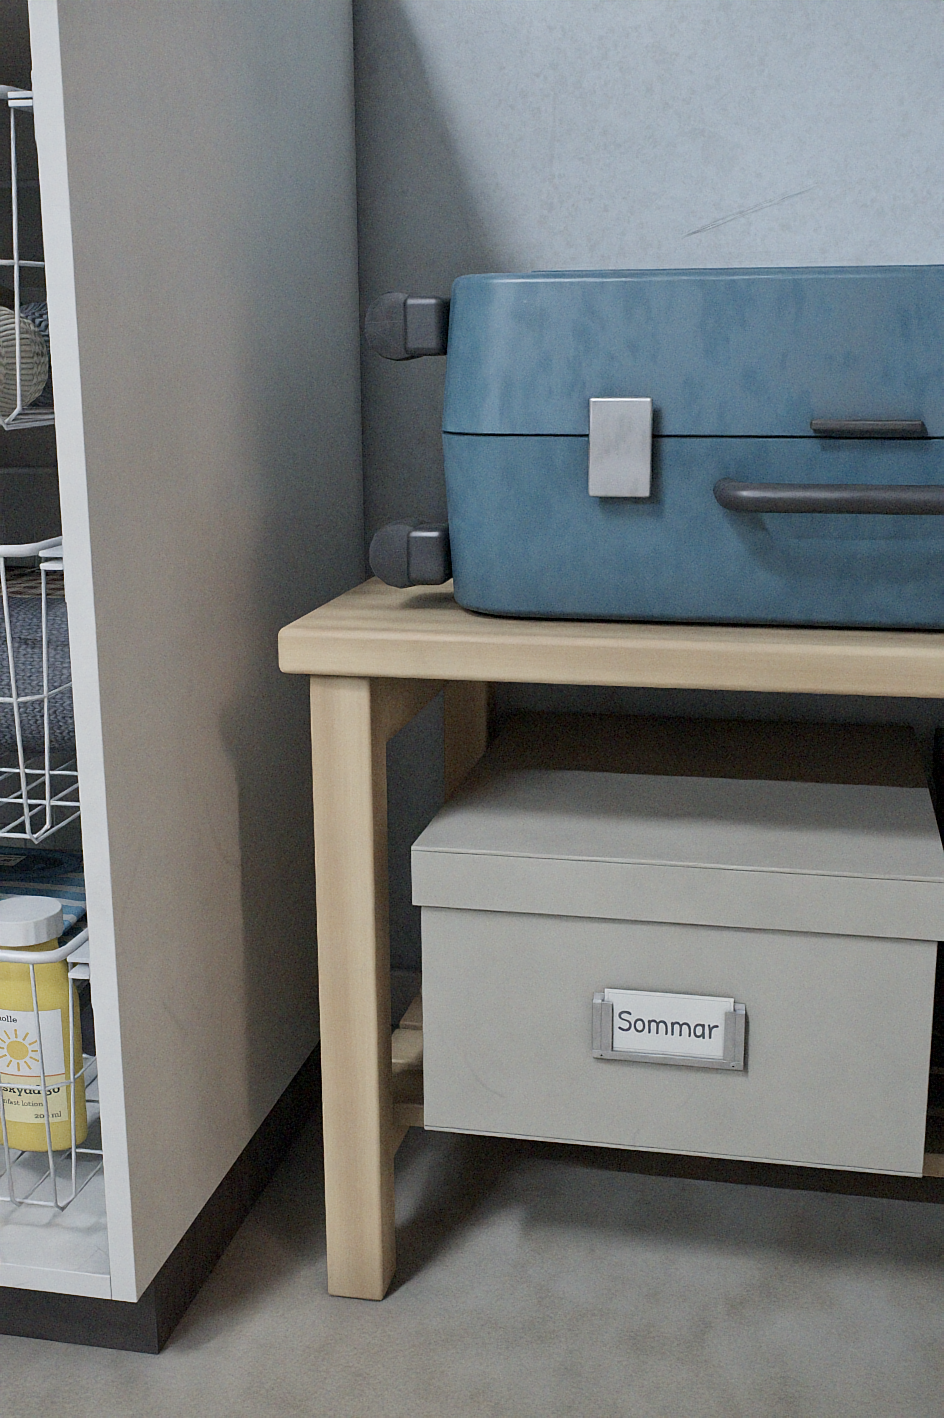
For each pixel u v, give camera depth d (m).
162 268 0.929
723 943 0.964
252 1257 1.108
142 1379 0.980
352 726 0.967
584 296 0.910
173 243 0.943
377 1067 1.018
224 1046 1.085
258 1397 0.963
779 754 1.192
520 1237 1.130
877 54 1.219
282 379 1.147
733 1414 0.944
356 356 1.329
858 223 1.249
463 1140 1.266
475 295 0.929
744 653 0.897
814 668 0.891
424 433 1.358
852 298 0.880
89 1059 1.239
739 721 1.293
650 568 0.936
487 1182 1.203
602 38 1.258
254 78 1.065
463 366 0.940
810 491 0.864
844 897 0.938
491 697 1.338
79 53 0.815
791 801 1.074
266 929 1.162
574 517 0.937
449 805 1.071
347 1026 1.014
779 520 0.913
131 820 0.918
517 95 1.280
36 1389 0.971
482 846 0.985
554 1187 1.196
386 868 1.017
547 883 0.974
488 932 0.994
